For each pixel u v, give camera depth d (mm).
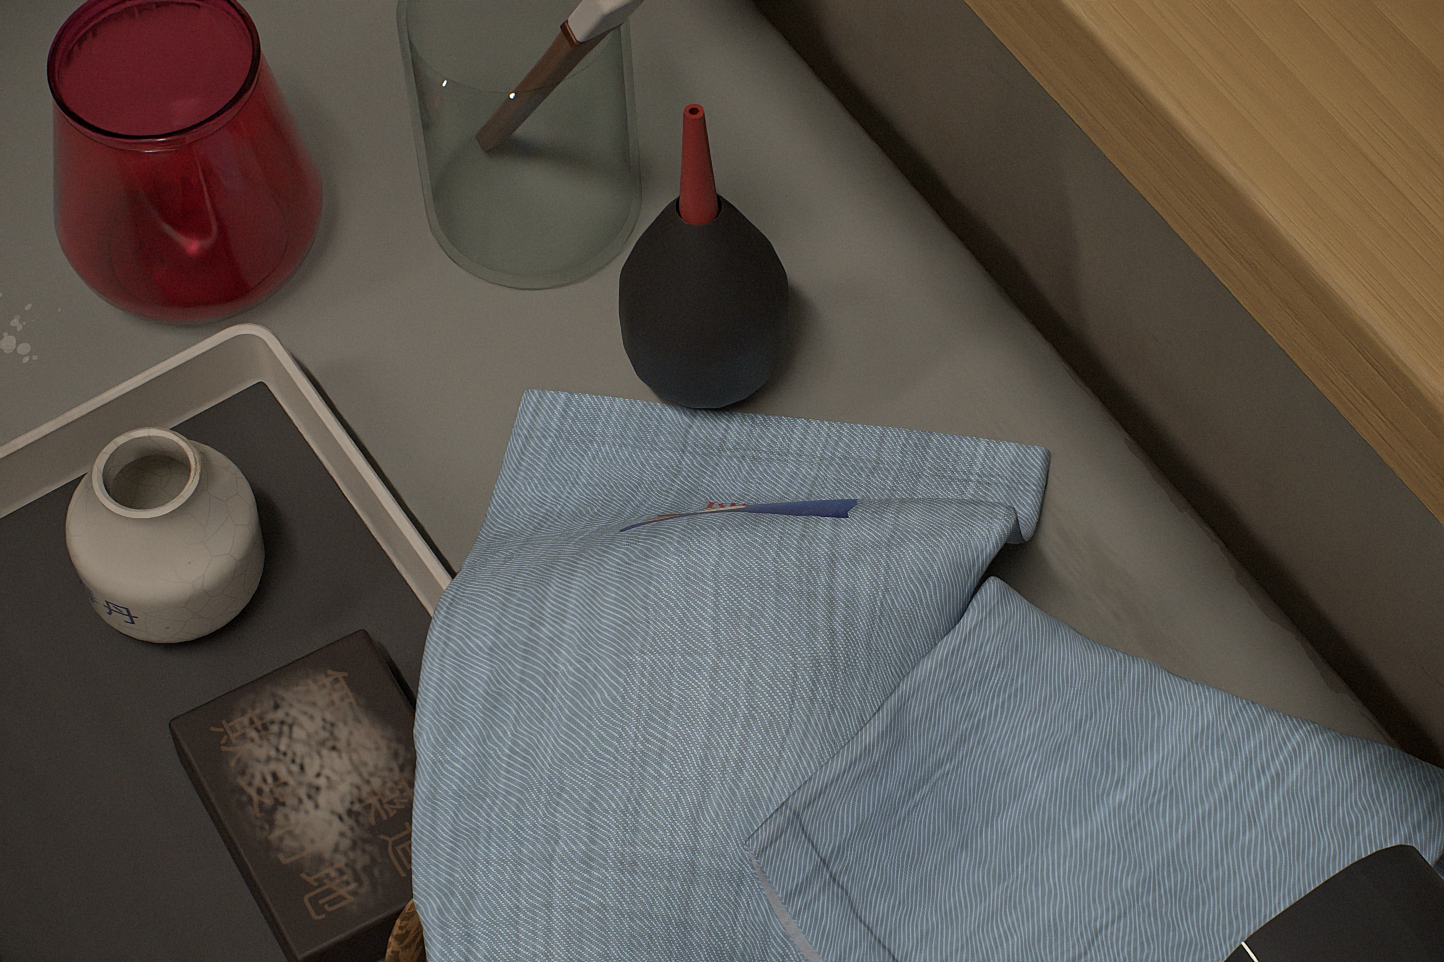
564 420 1127
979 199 1191
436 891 957
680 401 1108
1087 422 1125
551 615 1005
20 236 1177
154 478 1084
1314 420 1052
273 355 1109
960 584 1019
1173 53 443
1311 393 1045
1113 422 1125
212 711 1038
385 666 1045
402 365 1144
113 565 1040
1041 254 1169
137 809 1048
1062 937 1021
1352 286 423
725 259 1066
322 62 1214
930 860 1016
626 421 1127
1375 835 1016
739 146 1189
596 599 1002
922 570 1011
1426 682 1072
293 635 1079
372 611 1083
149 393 1107
